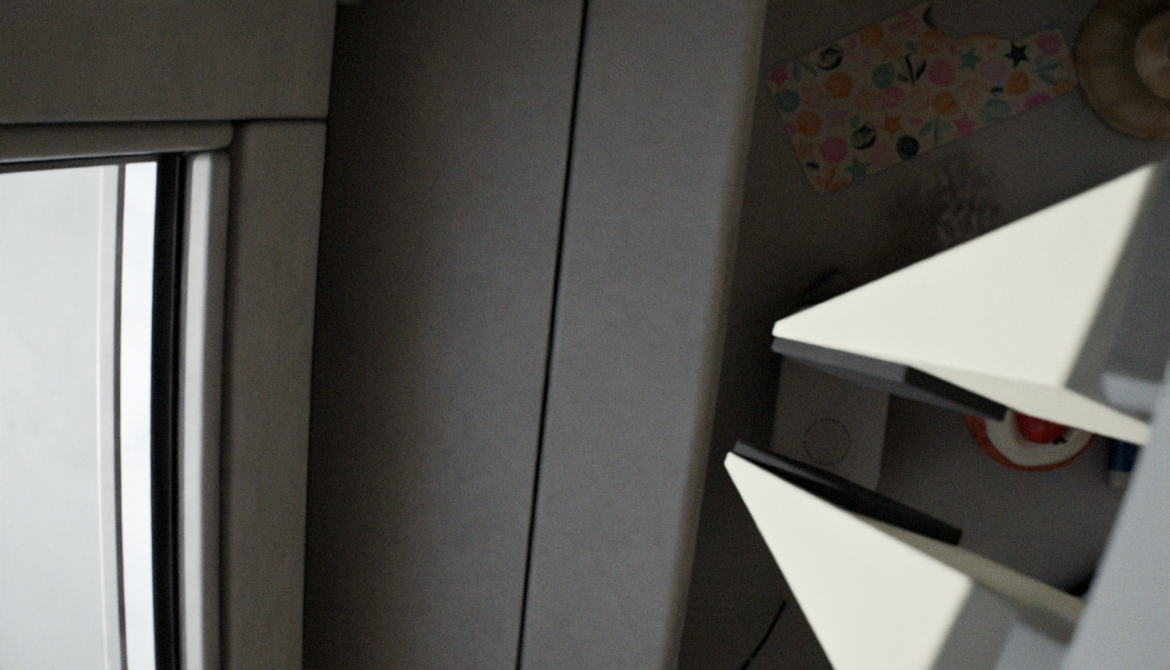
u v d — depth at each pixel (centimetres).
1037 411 10.7
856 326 11.7
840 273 57.6
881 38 55.4
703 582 63.1
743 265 59.4
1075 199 8.5
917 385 11.0
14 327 53.2
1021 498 57.6
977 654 7.7
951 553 10.1
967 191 55.7
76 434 53.2
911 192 56.5
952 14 54.4
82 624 55.5
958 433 58.0
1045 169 54.5
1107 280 7.8
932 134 55.6
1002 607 7.6
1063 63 53.2
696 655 64.0
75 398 52.9
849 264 58.0
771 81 57.3
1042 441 49.7
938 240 56.6
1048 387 8.3
